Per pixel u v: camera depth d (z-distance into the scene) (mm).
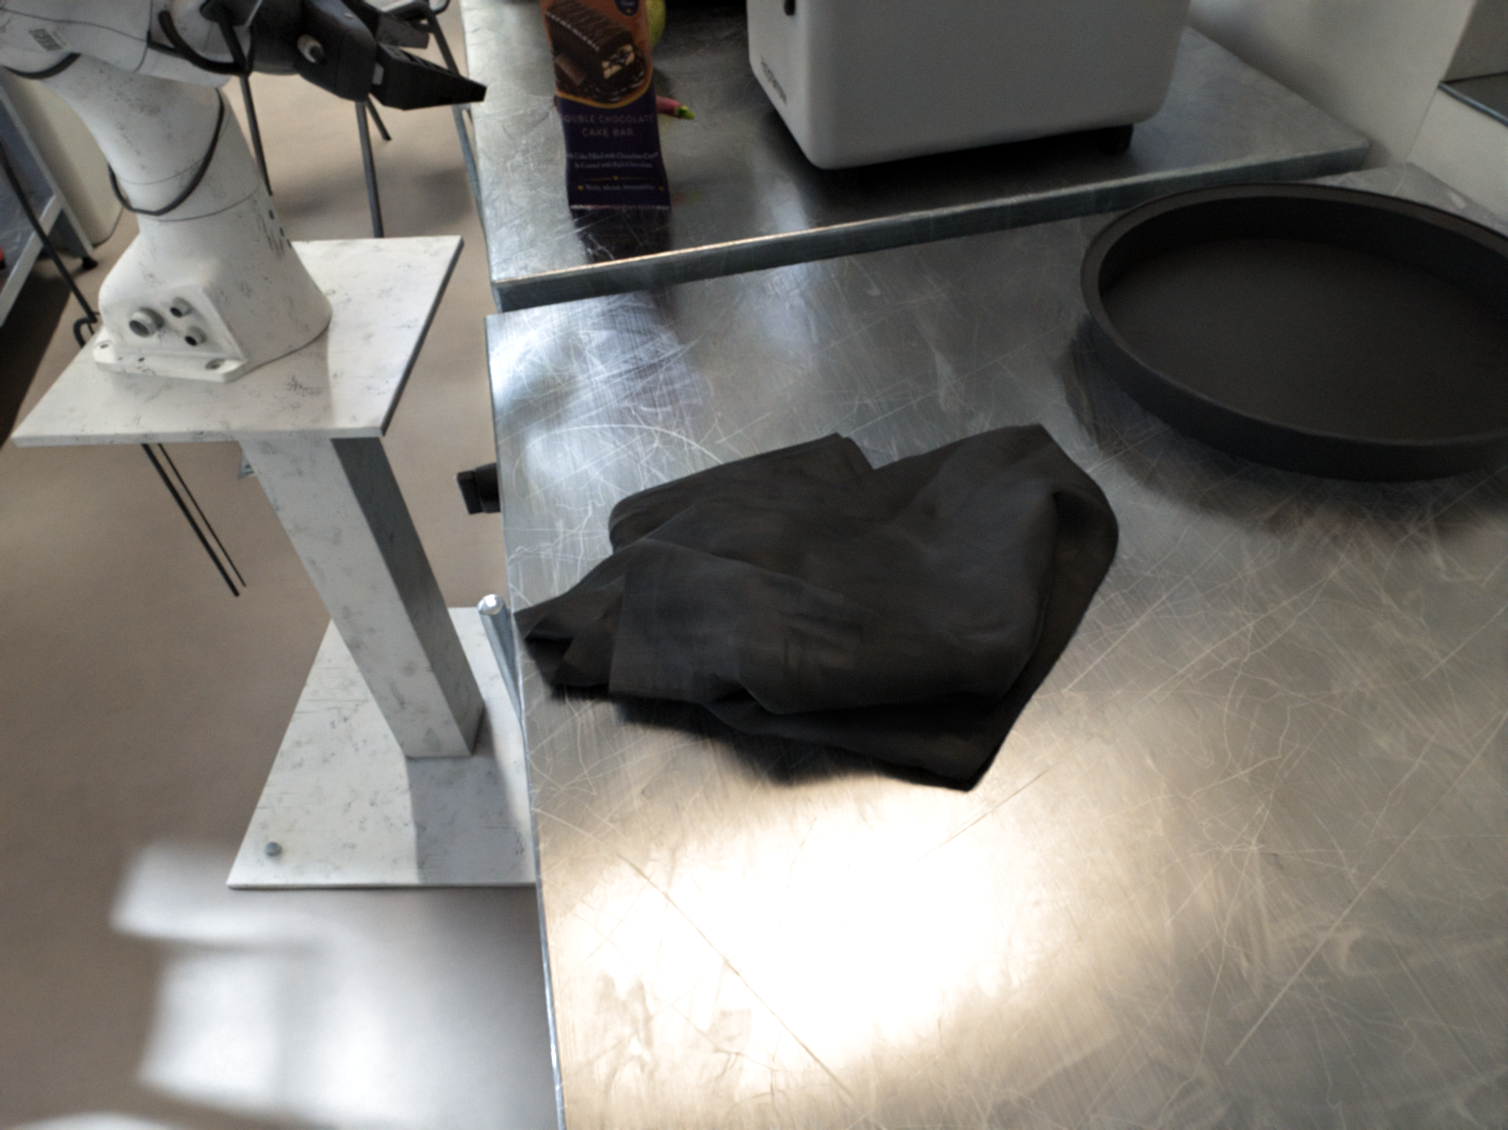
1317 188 666
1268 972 353
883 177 756
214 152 859
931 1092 332
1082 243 696
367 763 1491
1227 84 841
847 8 650
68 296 2493
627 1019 352
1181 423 550
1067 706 434
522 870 1361
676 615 435
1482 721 419
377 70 611
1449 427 543
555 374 620
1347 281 645
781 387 600
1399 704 426
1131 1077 332
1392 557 483
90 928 1347
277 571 1795
